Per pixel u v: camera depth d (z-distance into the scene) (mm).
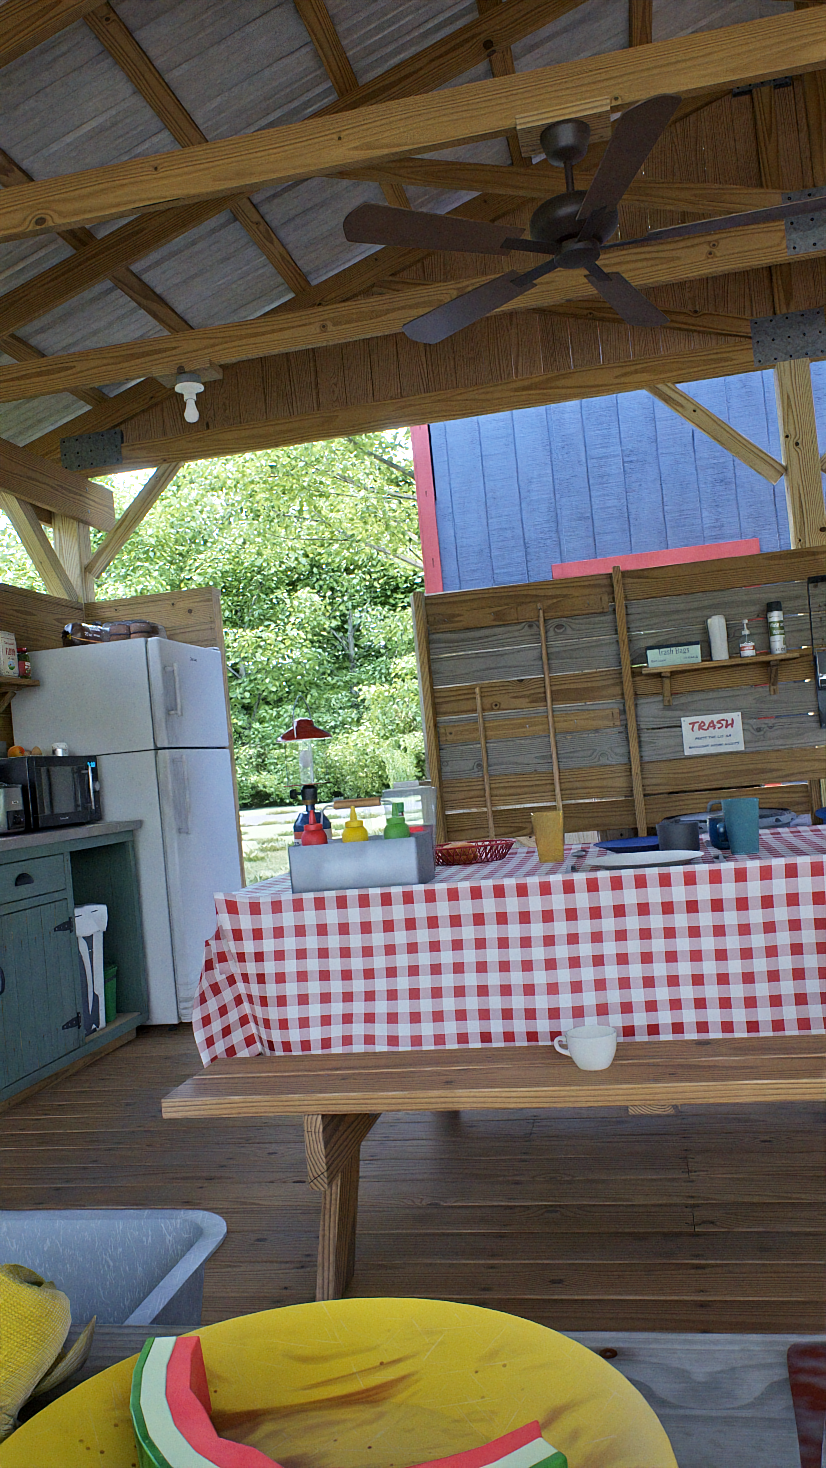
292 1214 2562
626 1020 2252
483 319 5246
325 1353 486
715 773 4895
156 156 3077
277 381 5460
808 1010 2191
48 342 4981
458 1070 2065
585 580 5021
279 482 17503
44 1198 2816
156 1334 545
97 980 4273
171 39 3616
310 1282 2209
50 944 3886
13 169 3822
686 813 5054
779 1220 2289
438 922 2350
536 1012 2280
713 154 5029
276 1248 2384
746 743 4868
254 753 42188
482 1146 2895
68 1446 430
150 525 46232
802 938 2198
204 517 45596
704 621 4910
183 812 4708
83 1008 4167
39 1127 3435
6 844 3629
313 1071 2154
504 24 4035
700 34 2770
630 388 5060
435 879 2573
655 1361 480
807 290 4939
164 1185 2827
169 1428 393
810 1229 2238
